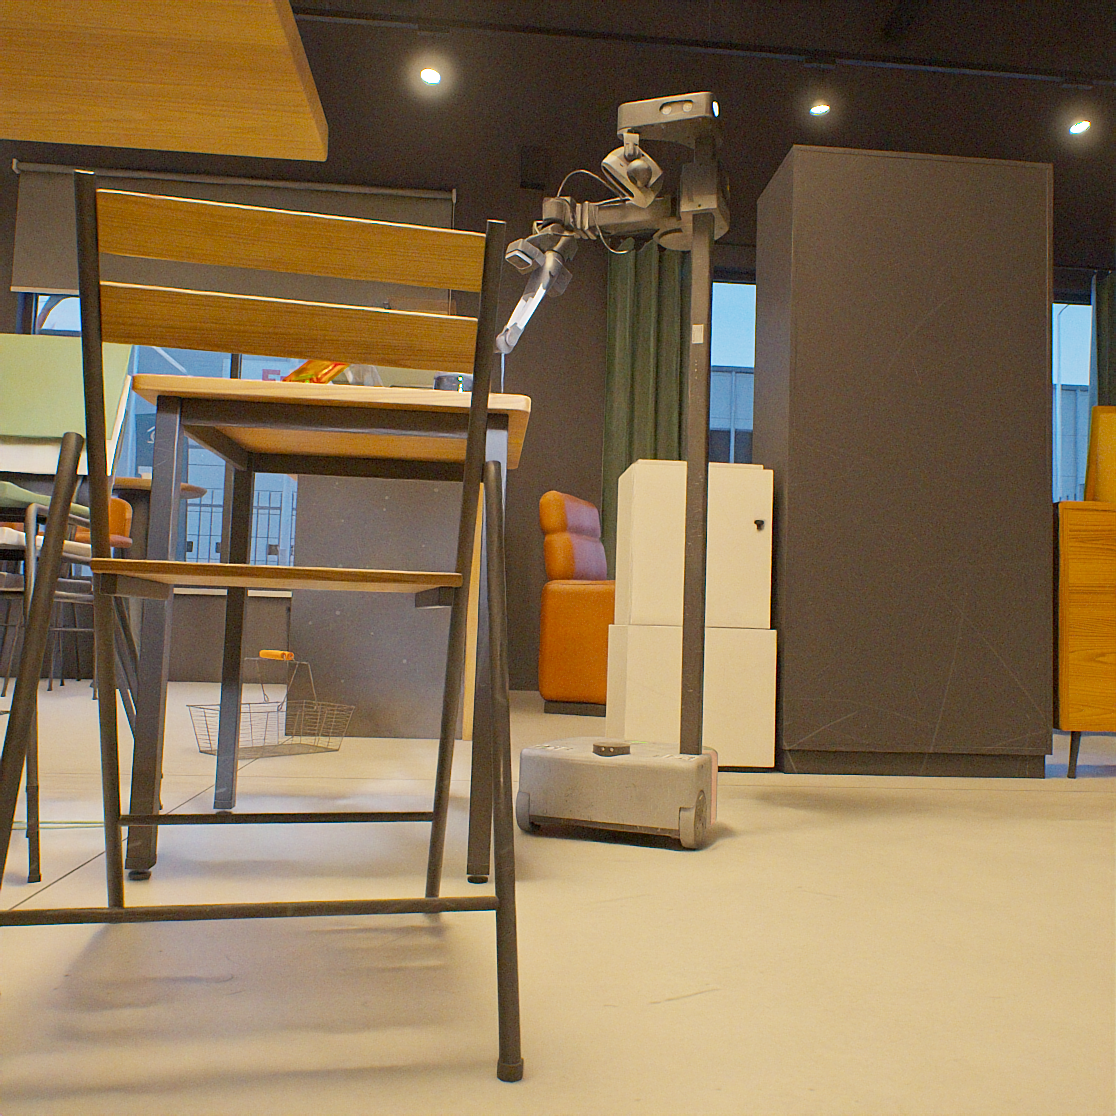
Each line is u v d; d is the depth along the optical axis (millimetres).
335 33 6102
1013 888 1630
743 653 2846
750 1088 891
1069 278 6423
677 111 1942
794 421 2892
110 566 1024
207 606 5824
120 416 1982
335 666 3390
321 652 3389
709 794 1928
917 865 1771
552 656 4493
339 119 6071
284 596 5833
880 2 6428
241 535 2045
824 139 6336
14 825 1863
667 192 6224
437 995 1087
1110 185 6488
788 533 2869
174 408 1560
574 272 6140
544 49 6212
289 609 5586
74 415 1944
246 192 5981
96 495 1095
